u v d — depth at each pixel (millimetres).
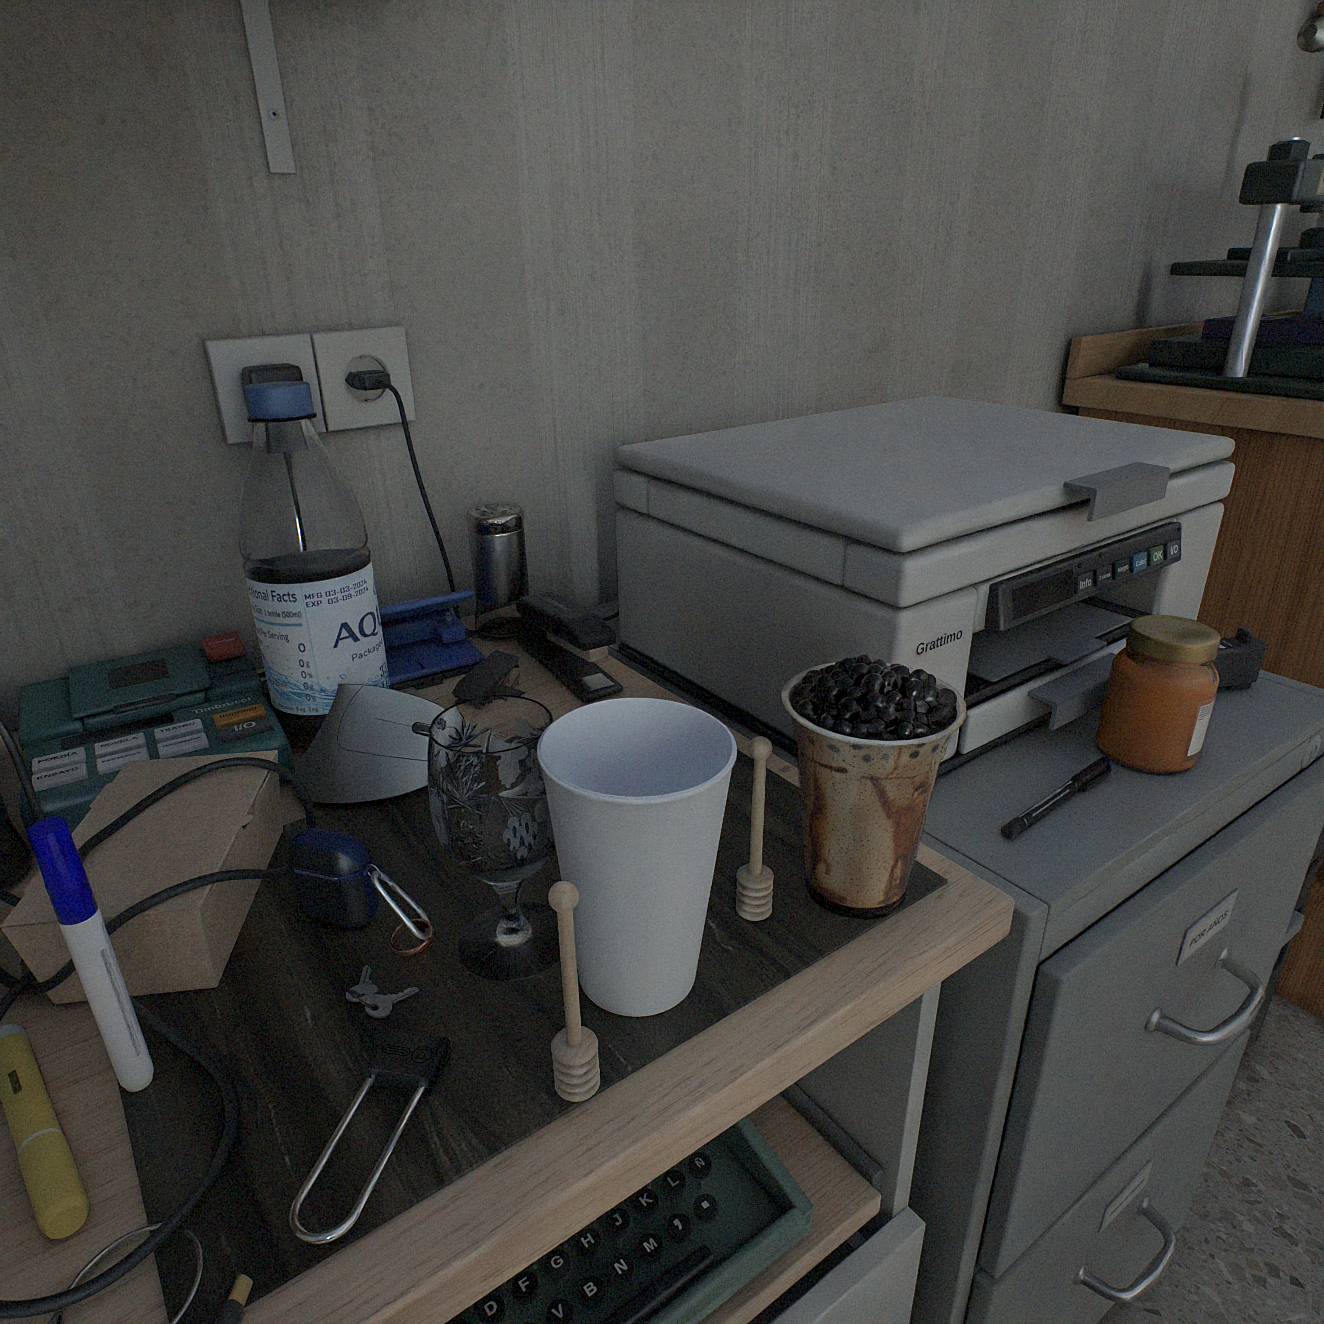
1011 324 1313
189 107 670
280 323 753
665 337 977
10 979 453
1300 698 787
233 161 697
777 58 944
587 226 883
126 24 634
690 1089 407
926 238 1156
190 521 763
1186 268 1330
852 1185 654
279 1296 330
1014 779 679
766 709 724
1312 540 1215
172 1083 411
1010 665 707
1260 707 774
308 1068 417
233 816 505
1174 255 1503
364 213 763
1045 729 746
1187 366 1359
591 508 994
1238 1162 1162
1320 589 1222
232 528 784
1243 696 793
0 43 600
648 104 878
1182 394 1281
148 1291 332
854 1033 459
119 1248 347
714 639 757
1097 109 1267
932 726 451
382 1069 402
